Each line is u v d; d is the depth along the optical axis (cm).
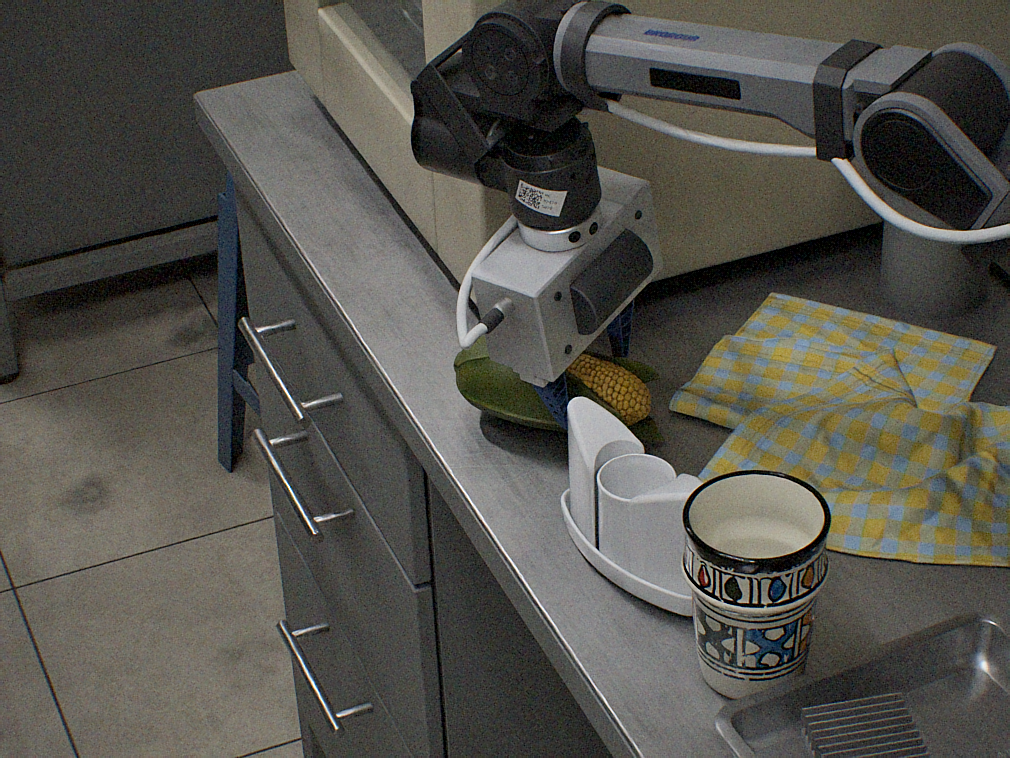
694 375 164.7
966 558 147.0
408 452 172.4
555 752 195.5
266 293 202.9
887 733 131.9
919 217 165.7
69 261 316.6
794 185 172.0
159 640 274.7
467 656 185.6
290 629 213.7
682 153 166.4
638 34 135.1
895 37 168.3
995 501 150.7
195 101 204.1
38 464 304.6
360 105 184.6
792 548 137.3
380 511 183.6
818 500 133.8
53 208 313.8
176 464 303.4
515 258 147.5
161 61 308.5
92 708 265.4
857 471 154.6
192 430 309.5
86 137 310.1
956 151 121.5
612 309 148.7
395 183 180.8
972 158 121.2
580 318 148.5
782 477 135.7
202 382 318.6
